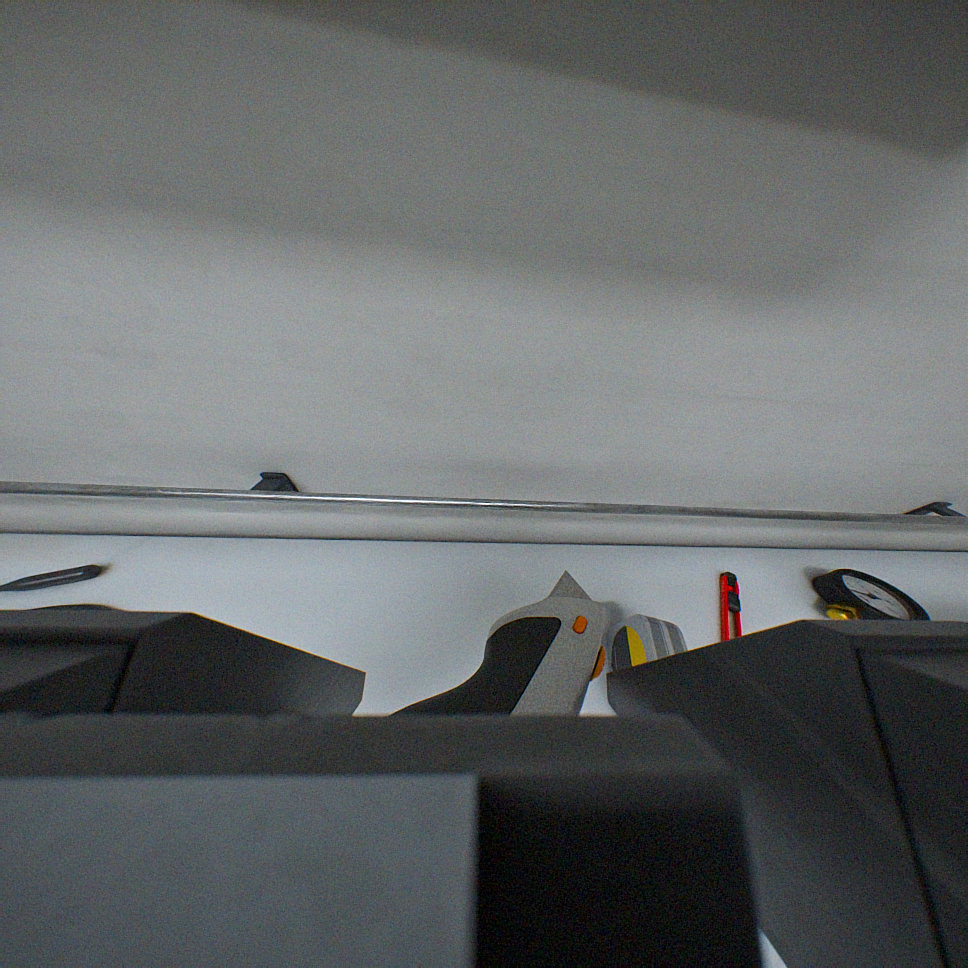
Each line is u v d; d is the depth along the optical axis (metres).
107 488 0.155
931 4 0.062
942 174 0.084
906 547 0.341
